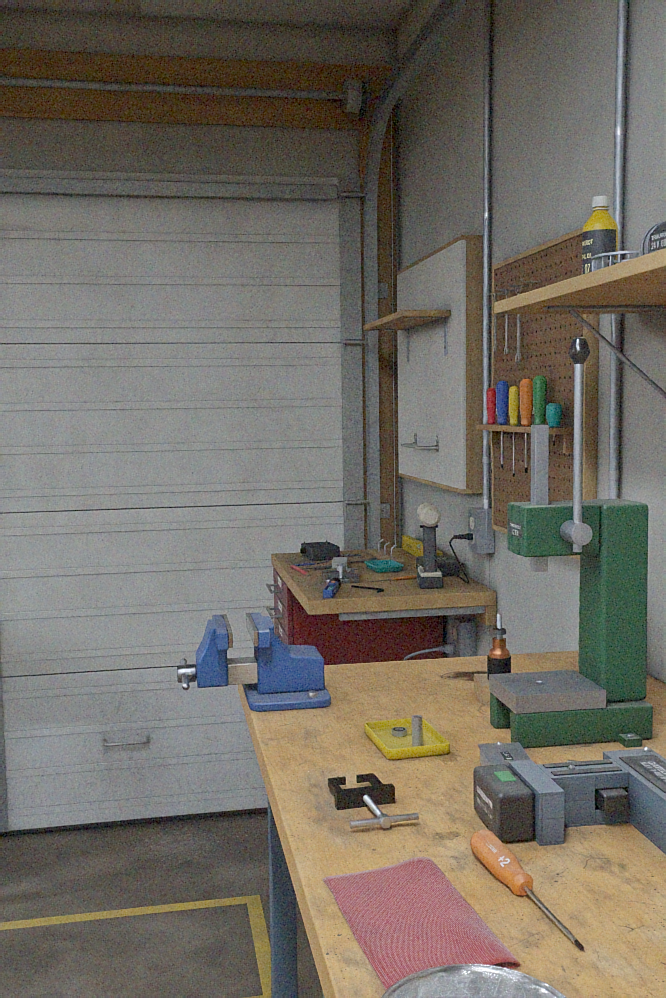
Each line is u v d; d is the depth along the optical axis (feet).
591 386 6.188
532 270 6.998
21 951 8.509
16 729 10.648
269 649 5.177
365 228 10.785
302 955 8.346
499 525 7.839
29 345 10.308
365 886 3.197
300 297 10.734
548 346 6.754
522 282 7.192
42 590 10.559
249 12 10.337
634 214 5.678
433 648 8.823
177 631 10.842
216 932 8.731
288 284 10.690
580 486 4.352
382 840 3.554
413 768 4.244
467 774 4.167
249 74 10.601
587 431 6.211
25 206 10.182
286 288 10.700
